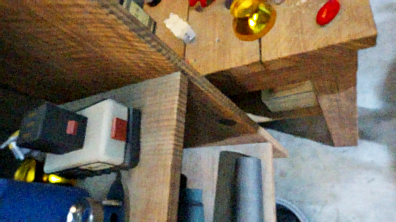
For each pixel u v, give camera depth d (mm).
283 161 1150
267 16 414
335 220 963
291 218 1027
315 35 376
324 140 1085
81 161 257
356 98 588
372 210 912
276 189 1125
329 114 695
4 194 227
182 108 289
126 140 277
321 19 359
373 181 940
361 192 949
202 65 485
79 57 285
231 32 473
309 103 926
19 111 420
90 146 256
